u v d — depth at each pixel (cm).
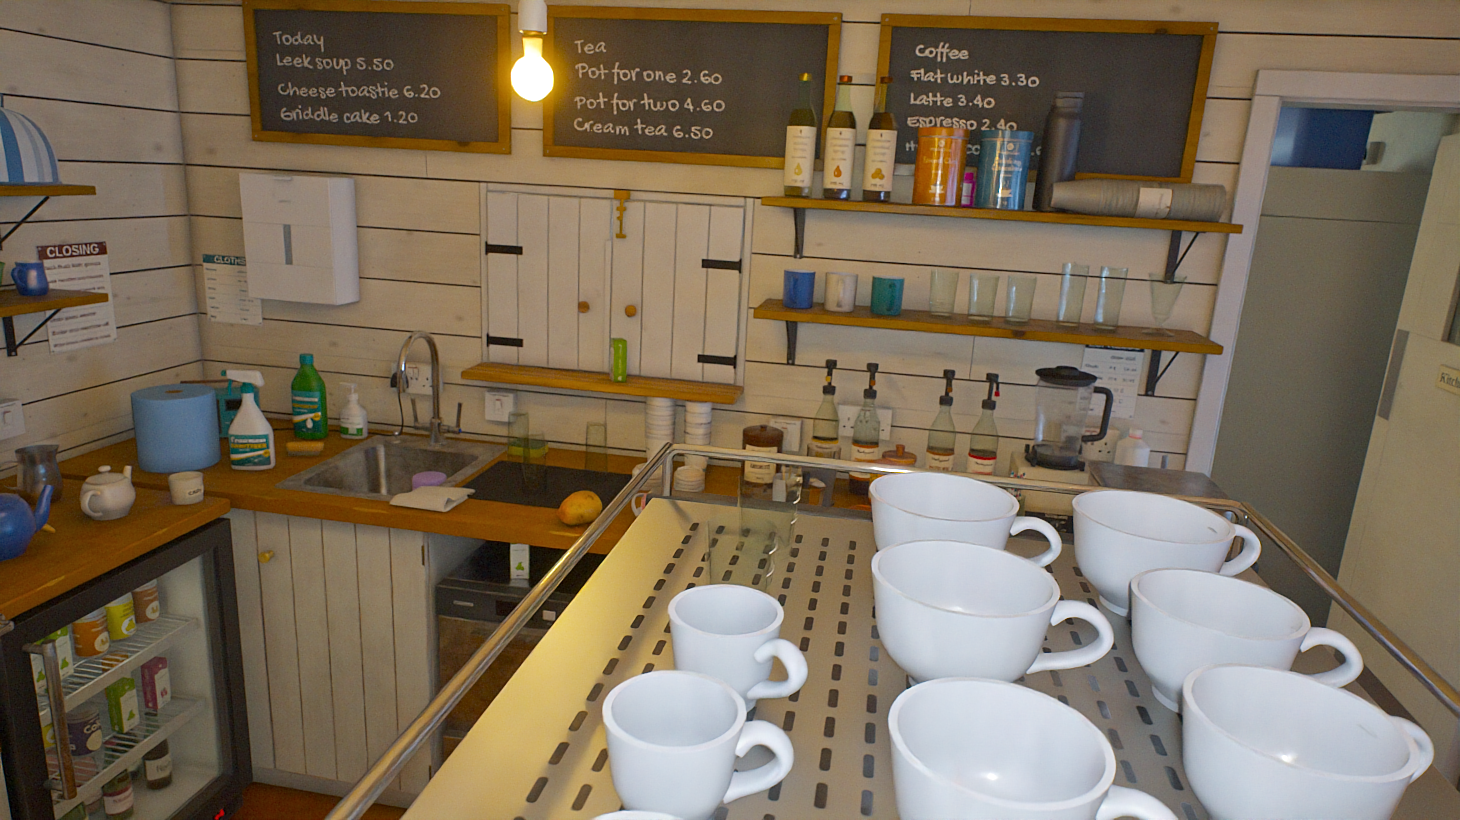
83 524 201.2
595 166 252.9
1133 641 53.8
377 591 226.4
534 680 52.1
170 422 232.7
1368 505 310.2
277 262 262.9
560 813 41.5
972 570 57.1
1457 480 262.8
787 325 237.4
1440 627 263.7
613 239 255.6
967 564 57.2
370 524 219.3
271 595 232.3
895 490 70.0
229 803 236.0
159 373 272.8
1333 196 315.6
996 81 228.9
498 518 217.5
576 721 48.4
